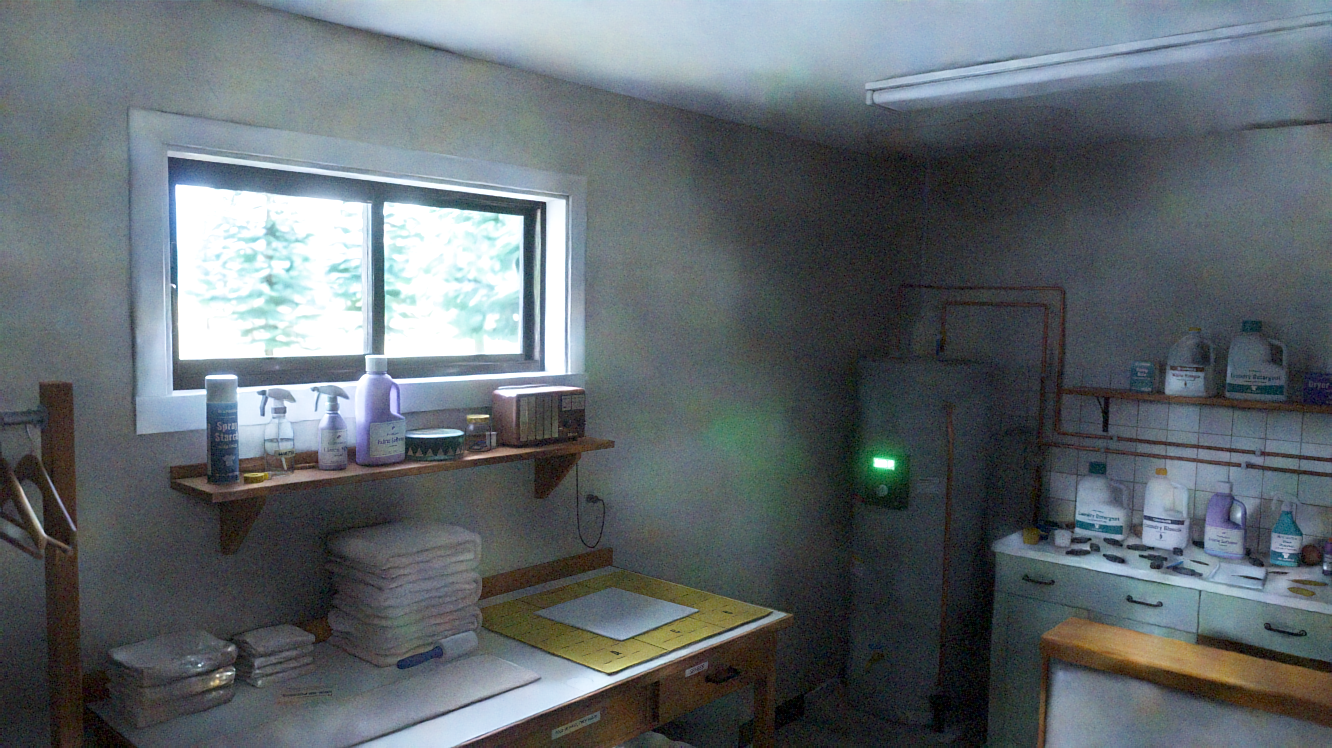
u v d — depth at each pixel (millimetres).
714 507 3686
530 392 2766
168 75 2136
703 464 3619
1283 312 3536
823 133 3820
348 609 2395
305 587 2461
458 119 2708
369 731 1951
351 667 2316
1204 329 3709
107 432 2094
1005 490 4259
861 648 4056
